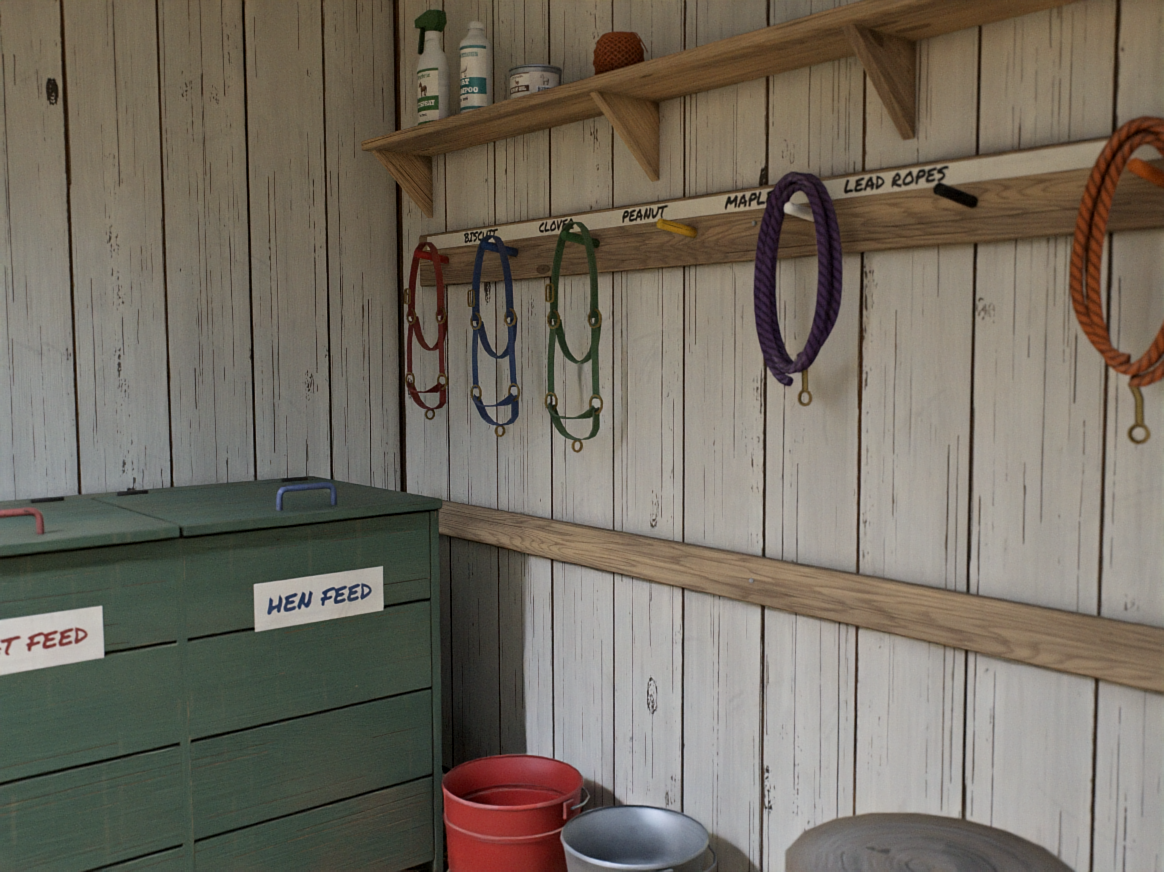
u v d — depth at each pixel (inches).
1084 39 59.18
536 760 91.26
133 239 95.47
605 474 89.77
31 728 71.54
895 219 67.34
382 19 109.00
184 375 98.89
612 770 91.00
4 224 89.23
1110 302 58.92
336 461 108.55
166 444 98.19
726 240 77.56
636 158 82.81
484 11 98.67
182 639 77.33
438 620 90.32
